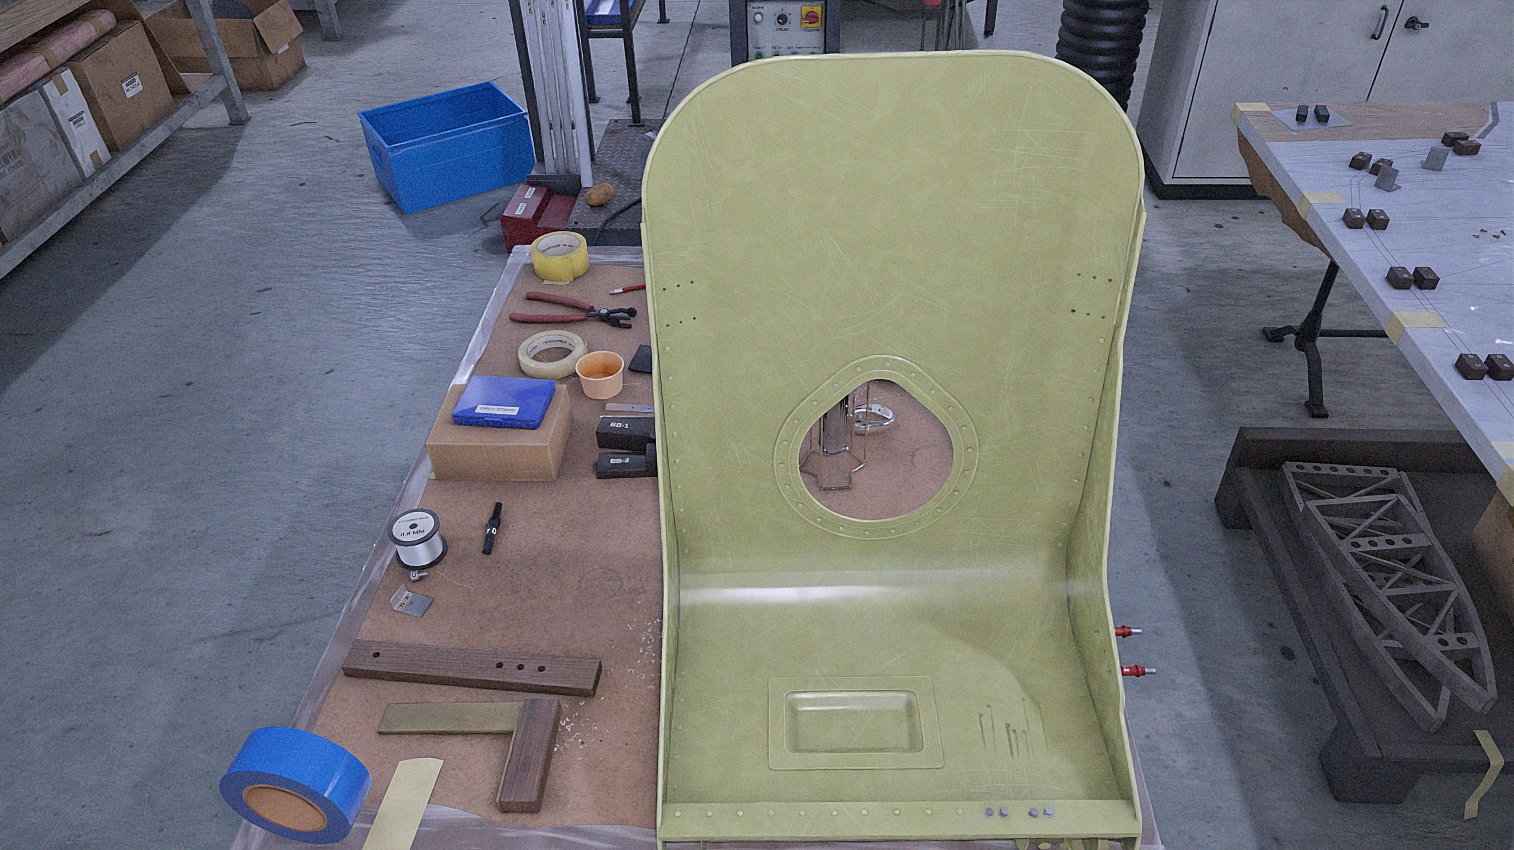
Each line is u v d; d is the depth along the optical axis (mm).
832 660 1152
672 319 1016
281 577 2393
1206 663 2133
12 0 3162
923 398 1081
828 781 1034
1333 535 2092
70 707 2129
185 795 1966
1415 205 2083
